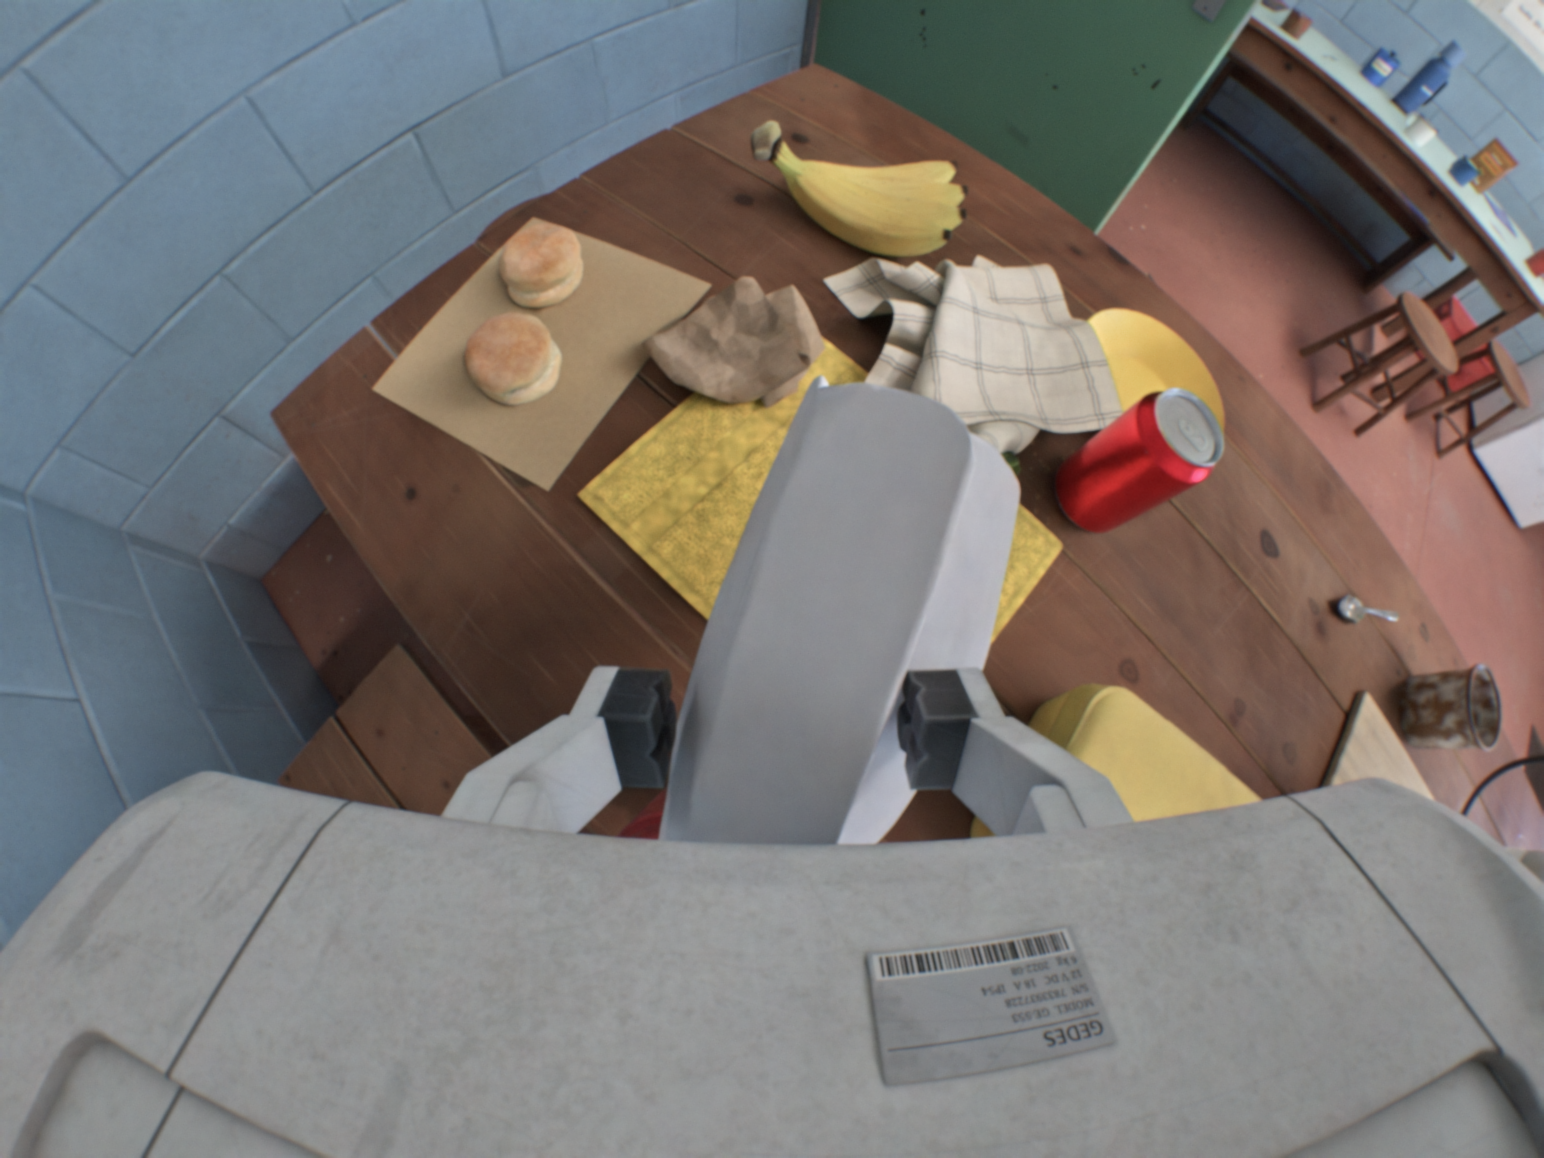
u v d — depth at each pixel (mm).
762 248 424
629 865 52
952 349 367
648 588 349
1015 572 363
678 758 106
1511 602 1340
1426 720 334
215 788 55
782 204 440
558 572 347
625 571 351
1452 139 1038
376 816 56
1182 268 1501
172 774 486
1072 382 377
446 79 621
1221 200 1670
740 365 353
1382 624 389
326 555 1075
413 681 606
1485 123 887
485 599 340
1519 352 1299
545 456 365
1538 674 1272
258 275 625
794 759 84
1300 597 385
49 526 490
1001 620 355
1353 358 1247
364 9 445
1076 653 358
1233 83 1617
